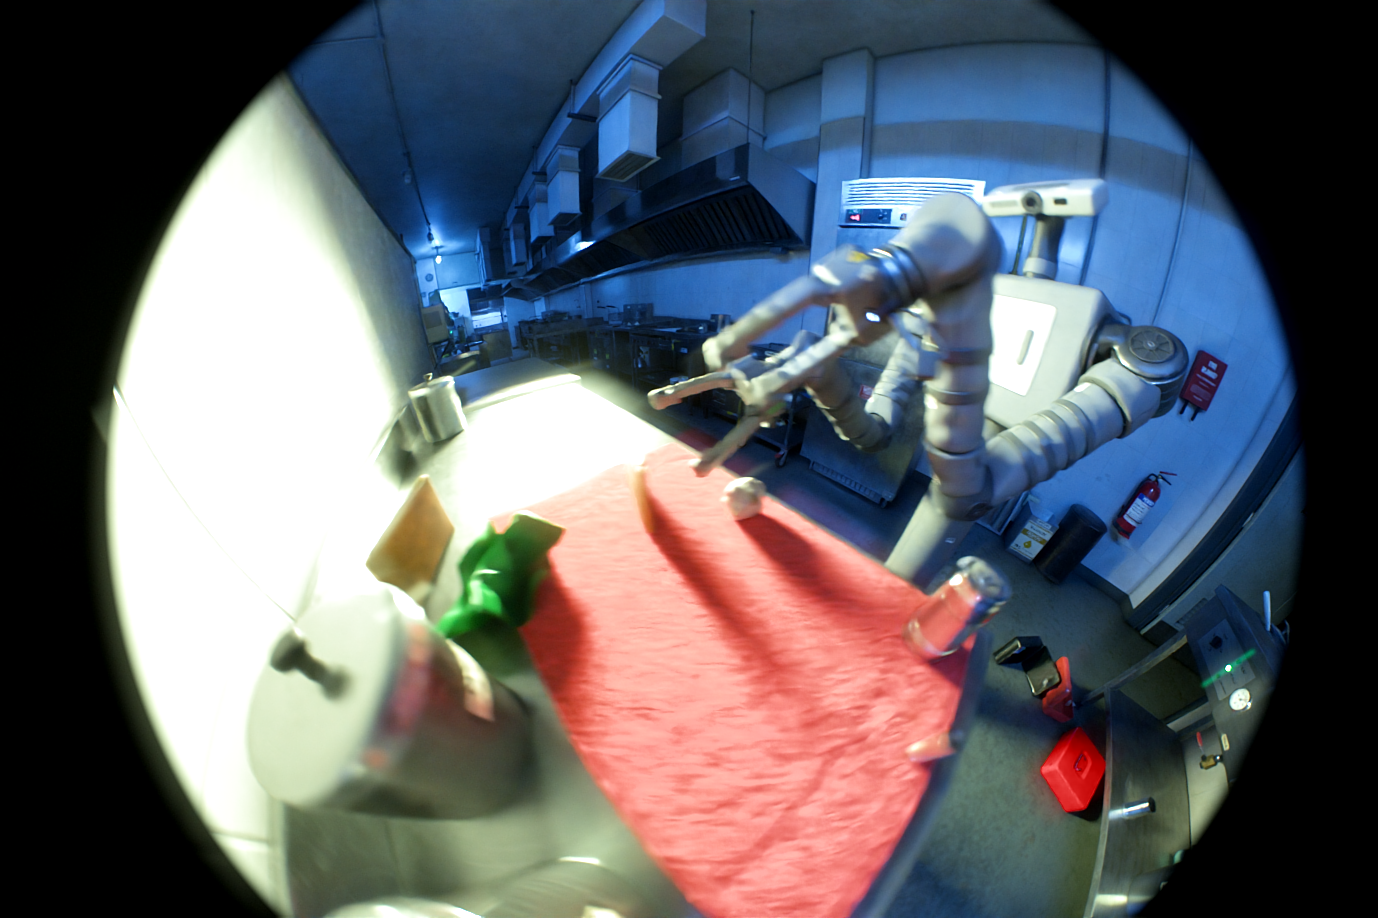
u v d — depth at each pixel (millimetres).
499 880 61
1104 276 603
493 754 125
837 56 765
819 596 310
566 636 258
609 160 1362
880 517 1768
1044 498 1357
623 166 1410
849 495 1963
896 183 868
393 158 1103
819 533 395
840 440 1816
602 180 2758
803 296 208
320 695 56
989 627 1049
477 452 578
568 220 2460
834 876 100
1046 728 592
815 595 311
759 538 385
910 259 173
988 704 757
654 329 3037
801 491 1982
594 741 182
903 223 963
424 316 1145
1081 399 210
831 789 154
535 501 432
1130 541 867
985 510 312
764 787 160
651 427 683
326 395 256
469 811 100
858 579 328
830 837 124
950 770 147
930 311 211
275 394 141
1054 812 331
